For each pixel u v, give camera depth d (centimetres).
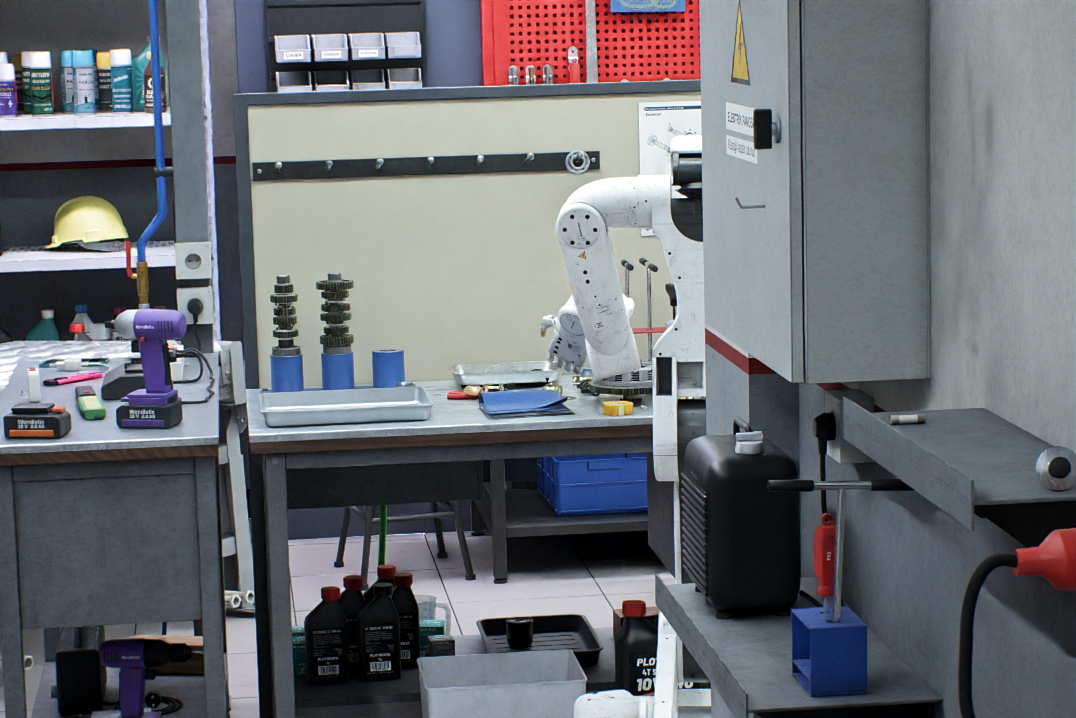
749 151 329.9
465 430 527.2
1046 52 264.3
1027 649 279.3
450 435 527.2
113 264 820.4
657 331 575.8
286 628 531.6
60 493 523.3
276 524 528.4
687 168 492.2
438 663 578.4
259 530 586.9
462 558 817.9
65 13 857.5
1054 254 264.5
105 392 570.3
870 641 341.3
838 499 314.5
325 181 578.4
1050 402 267.8
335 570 805.7
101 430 531.7
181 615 529.7
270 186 577.1
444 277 584.5
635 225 494.1
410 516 783.4
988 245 287.3
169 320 528.7
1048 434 268.9
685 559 369.7
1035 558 214.7
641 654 558.5
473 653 635.4
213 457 525.0
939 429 278.5
